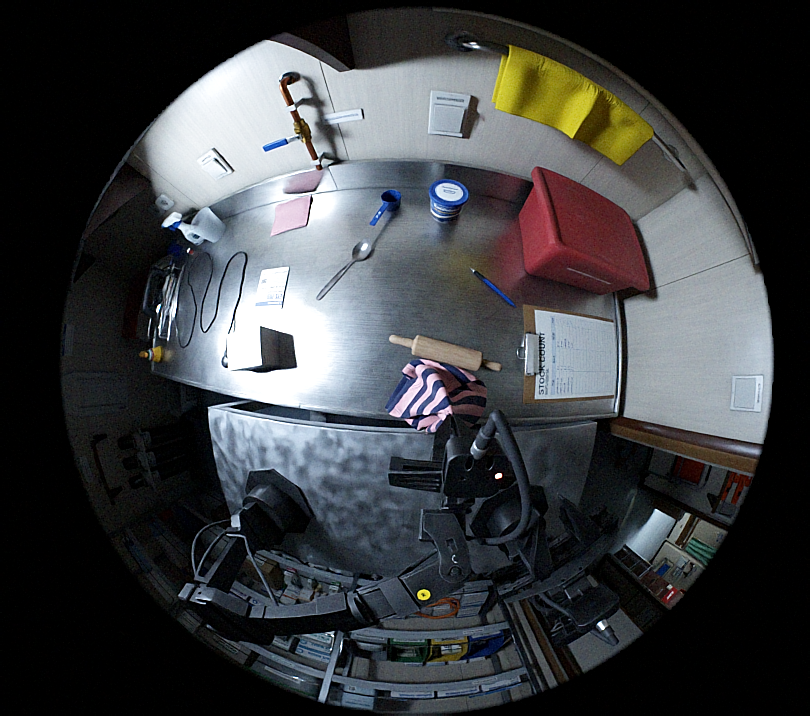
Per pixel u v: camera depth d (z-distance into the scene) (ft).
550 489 1.431
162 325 1.458
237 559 0.597
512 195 1.485
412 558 1.400
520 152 1.022
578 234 1.009
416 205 1.561
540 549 0.391
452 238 1.551
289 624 0.233
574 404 1.515
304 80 0.359
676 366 0.949
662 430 1.002
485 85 0.486
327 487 1.420
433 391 1.223
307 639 1.072
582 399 1.507
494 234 1.557
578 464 1.440
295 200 1.509
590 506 4.426
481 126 0.861
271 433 1.429
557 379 1.509
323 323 1.520
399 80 0.508
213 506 3.538
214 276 1.528
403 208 1.559
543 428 1.475
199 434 4.399
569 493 1.429
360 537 1.404
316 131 0.876
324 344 1.515
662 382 1.112
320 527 1.403
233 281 1.527
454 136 1.001
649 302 1.260
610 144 0.449
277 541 1.357
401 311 1.527
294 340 1.514
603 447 4.497
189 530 2.268
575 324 1.527
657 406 1.141
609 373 1.514
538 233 1.241
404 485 0.780
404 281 1.535
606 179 0.905
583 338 1.522
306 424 1.467
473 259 1.546
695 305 0.680
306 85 0.411
